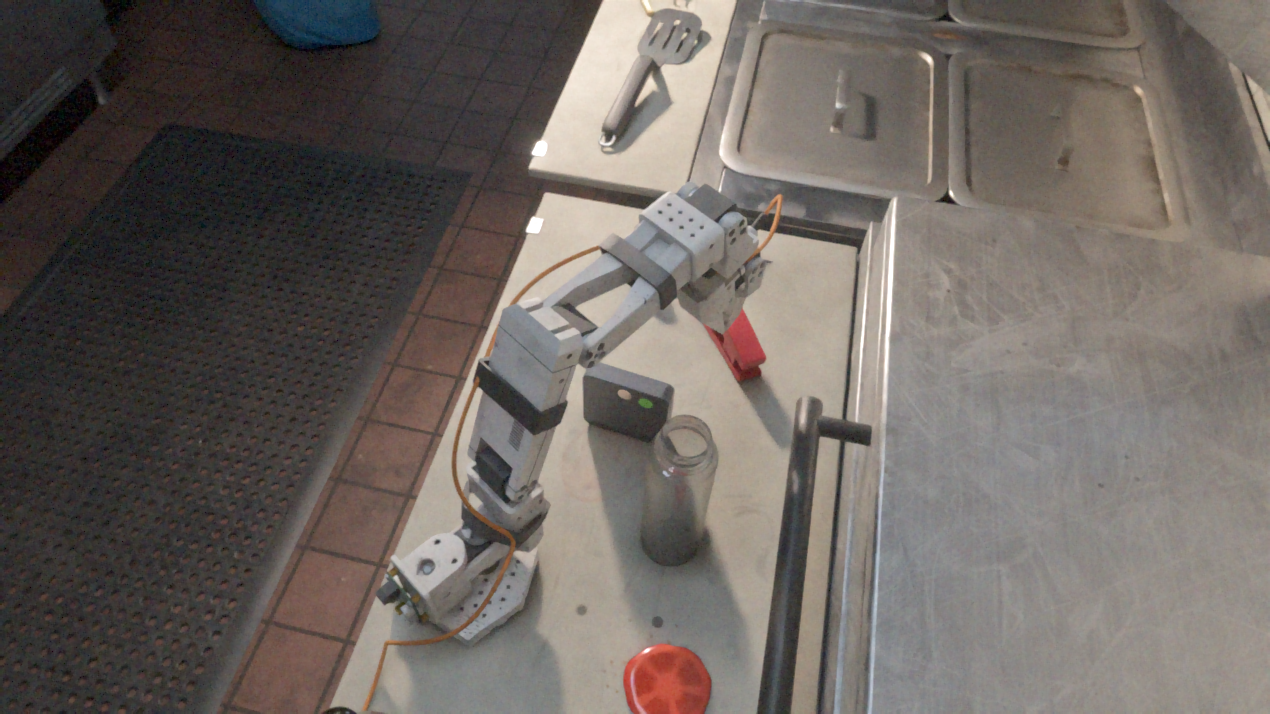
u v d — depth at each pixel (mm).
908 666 550
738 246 611
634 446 775
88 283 2052
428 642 631
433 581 616
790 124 1058
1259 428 668
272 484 1746
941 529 609
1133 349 713
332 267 2104
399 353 1961
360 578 1637
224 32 2703
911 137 1049
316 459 1779
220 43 2667
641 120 1056
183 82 2544
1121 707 538
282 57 2631
